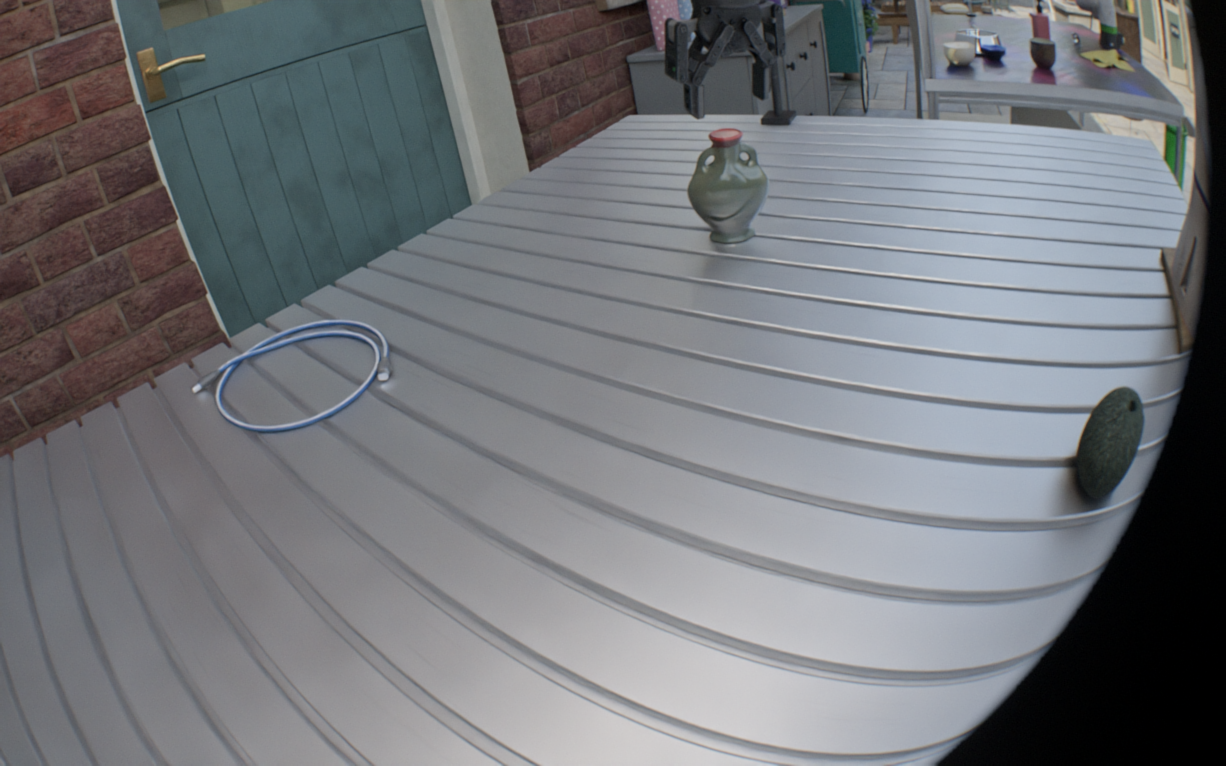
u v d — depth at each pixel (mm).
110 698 167
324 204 1410
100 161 825
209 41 1177
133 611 252
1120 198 257
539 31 1535
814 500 250
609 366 444
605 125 1771
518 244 725
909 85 3440
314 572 295
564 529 296
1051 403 173
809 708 113
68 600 250
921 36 1061
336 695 198
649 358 438
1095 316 190
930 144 632
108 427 489
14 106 709
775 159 762
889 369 312
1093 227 271
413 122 1580
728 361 404
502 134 1596
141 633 233
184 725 162
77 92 785
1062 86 723
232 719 174
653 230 661
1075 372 172
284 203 1333
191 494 381
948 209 466
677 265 568
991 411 215
